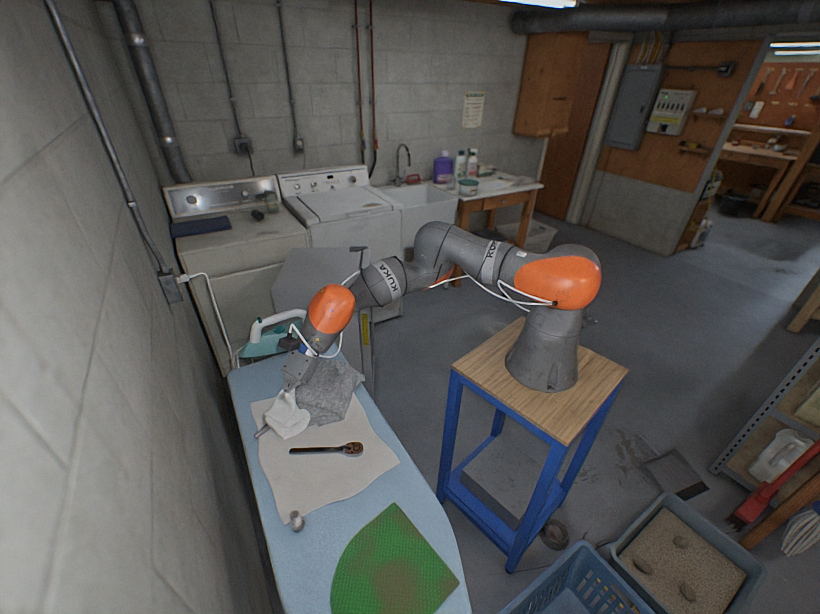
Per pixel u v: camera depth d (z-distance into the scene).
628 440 2.055
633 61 3.835
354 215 2.303
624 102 3.933
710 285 3.580
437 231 1.111
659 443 2.044
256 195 2.476
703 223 4.182
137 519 0.443
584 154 4.515
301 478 0.903
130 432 0.509
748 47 3.075
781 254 4.233
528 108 3.372
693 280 3.659
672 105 3.572
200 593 0.595
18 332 0.320
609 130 4.147
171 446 0.697
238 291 2.101
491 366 1.249
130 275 0.797
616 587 1.470
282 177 2.545
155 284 1.069
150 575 0.431
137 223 1.063
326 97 2.609
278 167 2.677
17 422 0.282
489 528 1.511
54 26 0.815
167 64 2.103
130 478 0.461
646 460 1.899
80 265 0.518
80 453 0.360
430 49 2.811
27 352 0.324
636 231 4.292
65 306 0.429
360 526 0.813
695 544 1.568
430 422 2.133
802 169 4.751
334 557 0.760
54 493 0.300
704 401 2.313
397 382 2.397
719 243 4.470
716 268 3.895
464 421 2.144
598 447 2.014
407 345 2.716
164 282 1.156
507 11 2.973
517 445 2.014
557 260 0.971
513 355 1.241
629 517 1.701
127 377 0.569
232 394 1.130
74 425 0.365
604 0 2.747
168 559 0.503
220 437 1.453
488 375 1.212
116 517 0.392
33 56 0.600
